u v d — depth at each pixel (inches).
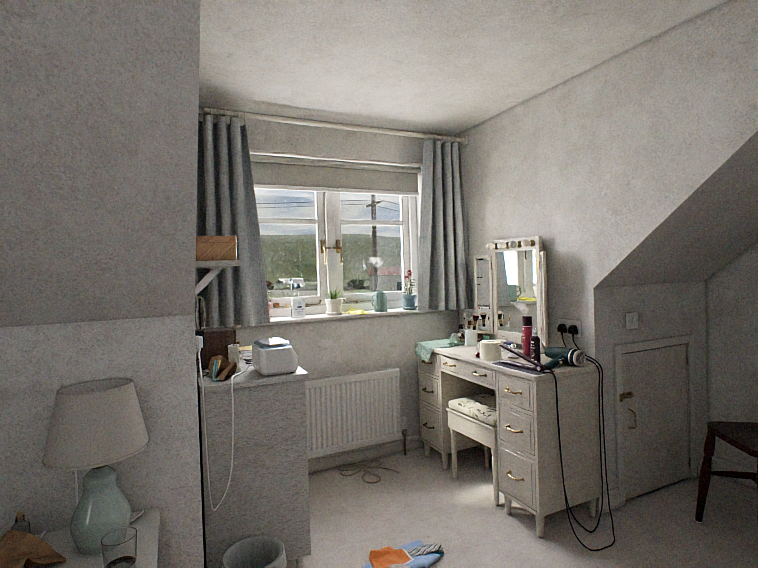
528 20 68.14
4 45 28.96
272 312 111.10
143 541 46.20
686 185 70.67
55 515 50.30
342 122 112.43
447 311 126.55
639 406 92.93
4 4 27.36
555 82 91.81
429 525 85.16
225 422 65.91
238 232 94.58
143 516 51.01
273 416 68.90
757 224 86.80
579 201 89.20
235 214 94.95
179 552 55.72
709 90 67.21
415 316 122.13
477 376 93.57
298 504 70.57
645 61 75.98
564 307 93.56
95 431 42.71
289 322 105.58
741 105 63.55
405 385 120.81
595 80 84.92
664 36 72.96
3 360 48.33
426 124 116.11
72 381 50.98
